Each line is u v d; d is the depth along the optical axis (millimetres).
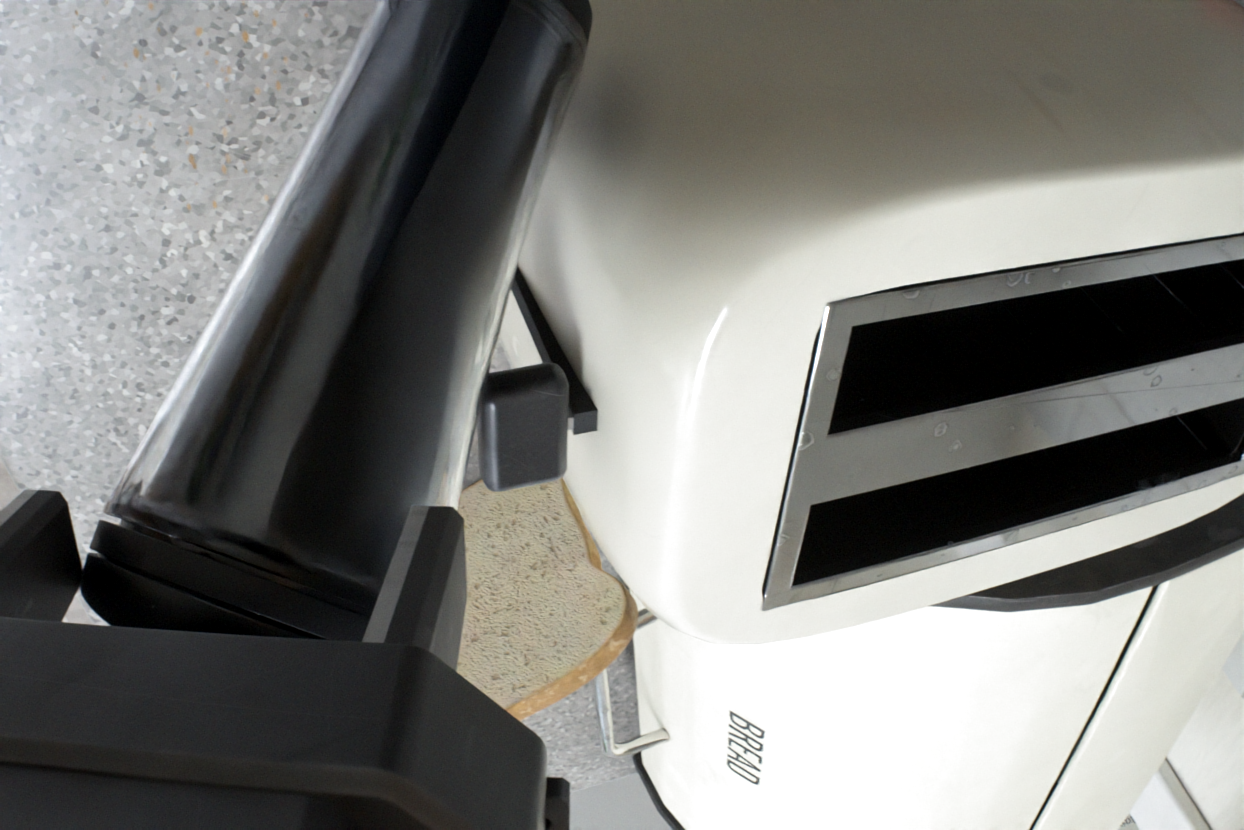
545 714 671
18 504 193
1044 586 406
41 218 369
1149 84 262
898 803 534
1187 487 343
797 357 247
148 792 116
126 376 424
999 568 337
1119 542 354
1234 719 661
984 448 290
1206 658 487
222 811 114
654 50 269
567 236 276
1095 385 288
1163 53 275
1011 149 238
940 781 513
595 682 561
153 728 121
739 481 269
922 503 329
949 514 326
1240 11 313
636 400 262
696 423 252
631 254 249
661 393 253
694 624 305
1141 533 355
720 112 248
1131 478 338
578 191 268
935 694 462
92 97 347
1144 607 556
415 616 163
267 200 394
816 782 542
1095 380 287
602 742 603
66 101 345
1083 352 293
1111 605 421
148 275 398
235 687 129
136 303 404
